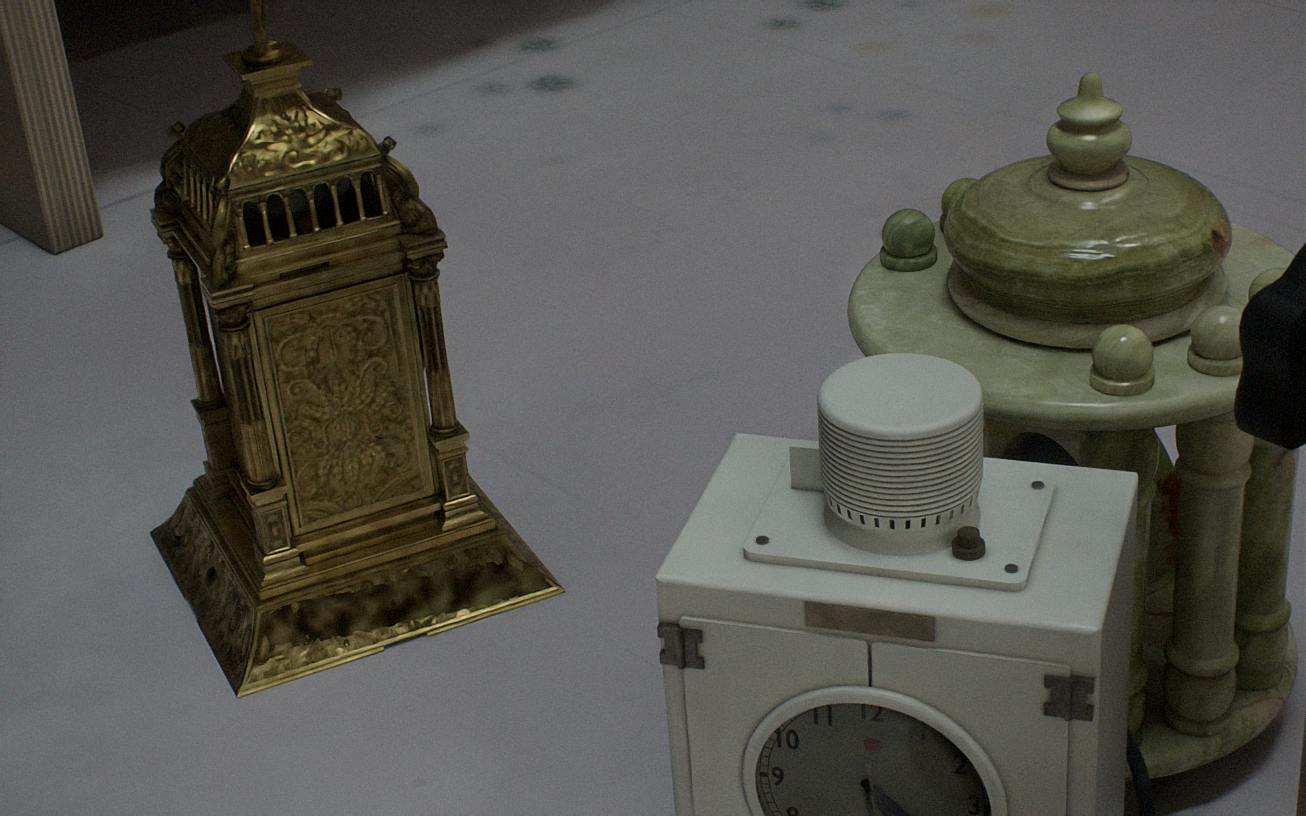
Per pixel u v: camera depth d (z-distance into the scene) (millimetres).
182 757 875
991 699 633
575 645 925
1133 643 768
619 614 944
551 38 1614
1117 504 669
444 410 929
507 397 1125
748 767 671
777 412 1092
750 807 679
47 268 1308
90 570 1004
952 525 652
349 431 919
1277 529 785
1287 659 835
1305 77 1444
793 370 1130
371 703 898
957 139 1390
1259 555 791
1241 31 1529
